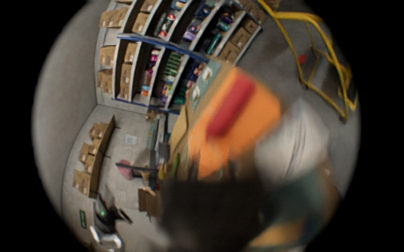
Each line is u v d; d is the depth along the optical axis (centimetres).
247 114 19.5
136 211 89.6
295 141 8.0
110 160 120.3
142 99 200.3
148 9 48.0
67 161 49.8
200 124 38.6
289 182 8.2
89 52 60.1
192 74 154.5
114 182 101.5
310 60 29.6
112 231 9.1
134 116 212.8
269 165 10.8
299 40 31.3
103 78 102.1
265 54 85.5
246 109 19.9
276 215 7.1
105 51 72.7
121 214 19.7
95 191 65.8
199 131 38.2
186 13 83.6
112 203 16.0
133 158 150.0
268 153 11.5
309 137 6.1
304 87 42.8
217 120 21.3
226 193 6.0
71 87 52.3
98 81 104.3
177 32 111.3
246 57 119.1
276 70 74.0
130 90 135.3
